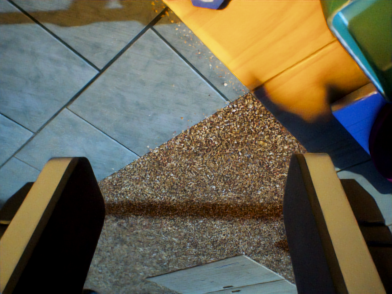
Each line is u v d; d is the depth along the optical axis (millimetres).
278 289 3014
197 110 1375
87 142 1620
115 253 2772
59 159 67
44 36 1172
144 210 2112
